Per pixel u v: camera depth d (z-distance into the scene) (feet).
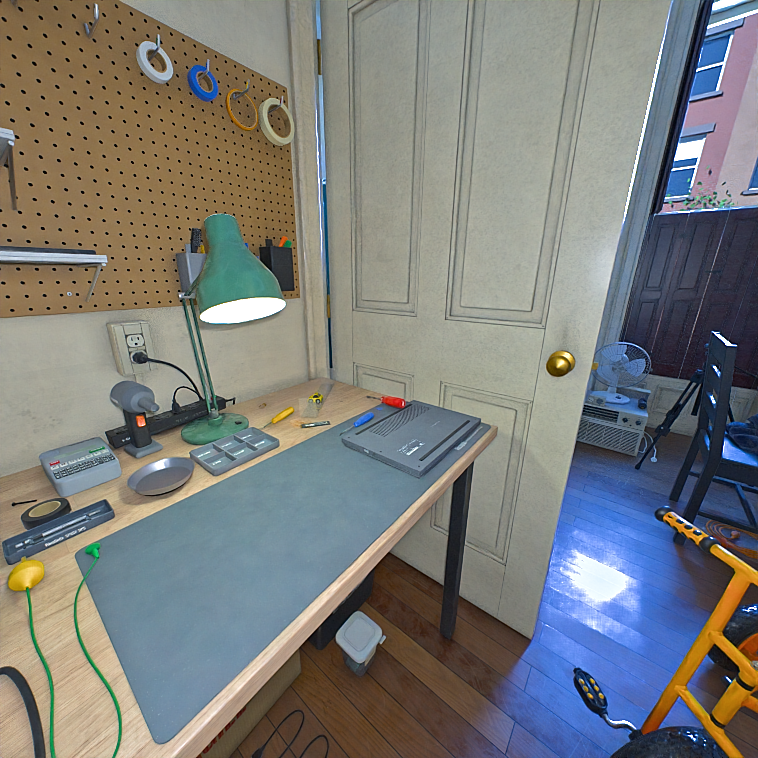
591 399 7.508
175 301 2.761
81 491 1.991
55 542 1.598
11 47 1.853
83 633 1.213
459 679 3.225
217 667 1.105
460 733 2.845
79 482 1.972
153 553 1.552
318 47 3.376
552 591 4.126
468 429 2.677
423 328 3.444
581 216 2.403
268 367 3.697
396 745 2.771
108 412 2.606
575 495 5.925
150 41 2.312
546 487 3.043
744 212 6.812
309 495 1.964
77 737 0.942
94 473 2.022
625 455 7.249
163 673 1.088
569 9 2.194
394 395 3.931
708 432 5.302
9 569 1.472
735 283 7.127
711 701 3.068
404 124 3.070
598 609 3.907
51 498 1.936
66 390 2.381
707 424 5.270
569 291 2.561
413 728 2.875
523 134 2.518
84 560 1.513
